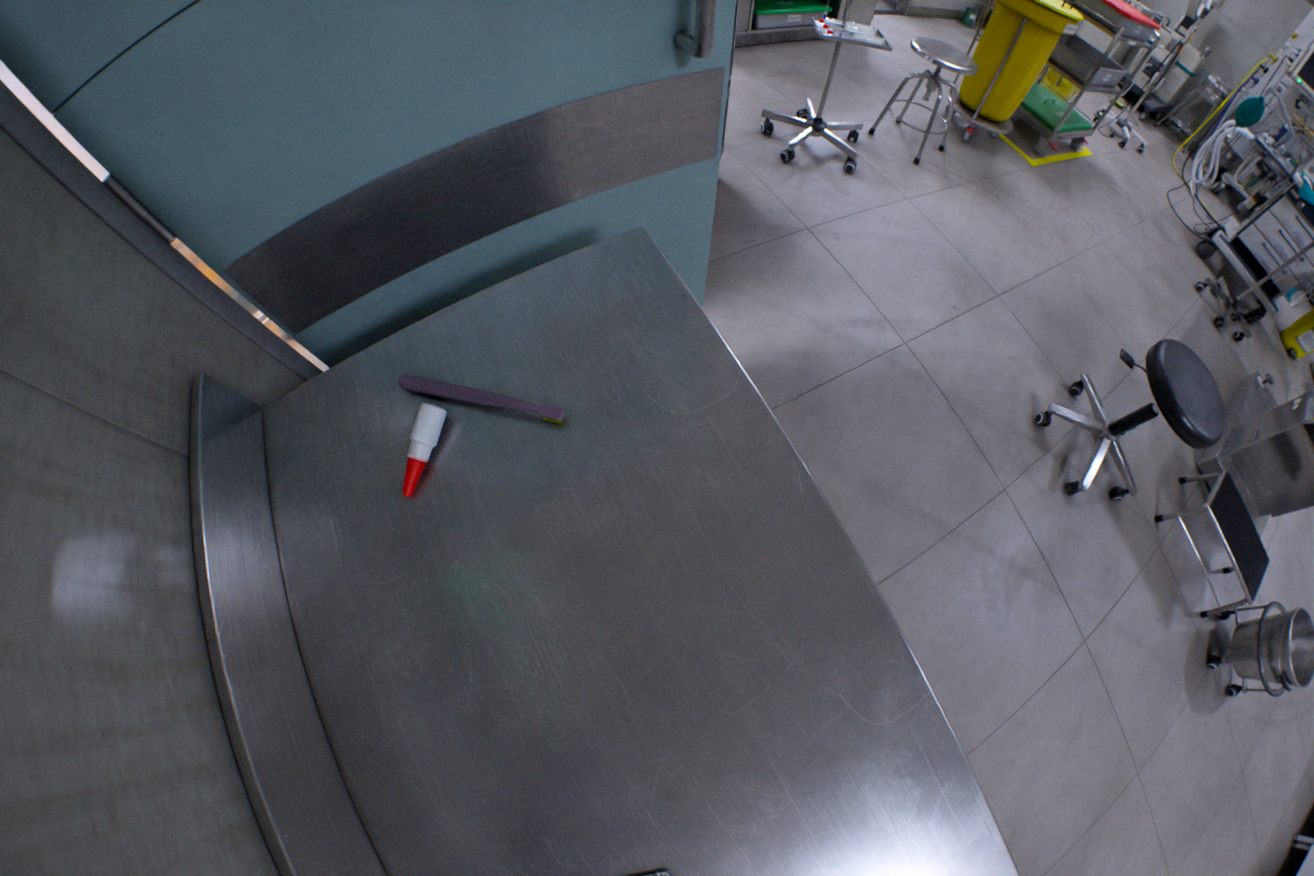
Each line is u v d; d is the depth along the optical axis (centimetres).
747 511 34.9
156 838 11.4
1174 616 98.8
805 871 24.5
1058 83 202.1
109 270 22.2
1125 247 163.0
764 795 27.0
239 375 38.9
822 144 179.3
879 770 27.2
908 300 145.1
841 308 143.6
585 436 37.4
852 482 122.0
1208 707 84.1
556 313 42.1
